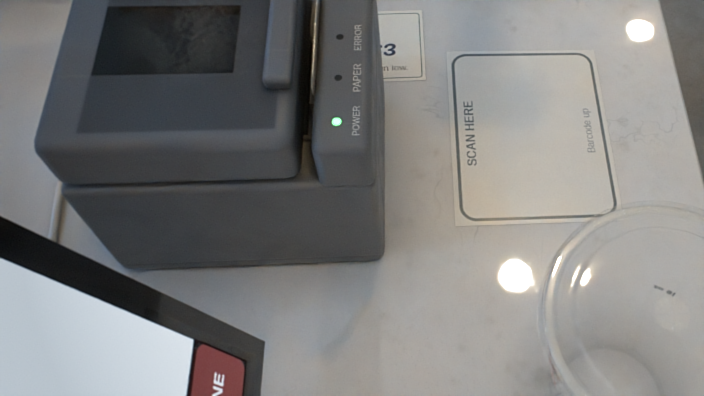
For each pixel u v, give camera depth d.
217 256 0.404
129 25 0.348
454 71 0.503
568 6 0.540
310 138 0.369
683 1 1.827
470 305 0.421
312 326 0.408
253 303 0.412
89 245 0.423
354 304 0.416
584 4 0.542
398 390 0.394
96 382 0.258
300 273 0.423
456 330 0.413
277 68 0.332
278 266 0.424
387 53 0.506
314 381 0.393
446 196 0.455
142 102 0.327
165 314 0.297
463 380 0.399
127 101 0.327
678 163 0.479
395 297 0.420
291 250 0.405
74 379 0.250
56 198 0.431
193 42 0.345
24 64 0.481
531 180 0.464
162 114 0.325
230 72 0.338
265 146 0.324
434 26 0.522
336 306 0.415
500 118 0.486
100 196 0.345
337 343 0.404
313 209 0.369
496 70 0.506
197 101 0.329
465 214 0.449
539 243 0.443
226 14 0.355
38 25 0.498
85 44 0.341
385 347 0.405
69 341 0.252
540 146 0.477
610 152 0.479
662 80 0.512
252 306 0.411
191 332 0.308
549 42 0.522
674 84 0.511
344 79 0.347
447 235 0.441
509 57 0.512
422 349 0.406
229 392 0.321
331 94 0.342
